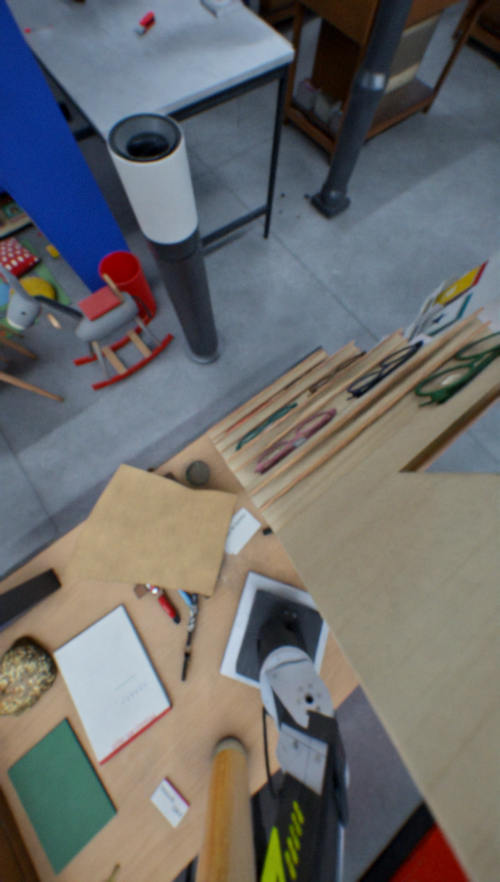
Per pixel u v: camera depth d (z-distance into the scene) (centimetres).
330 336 154.1
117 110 85.1
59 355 147.2
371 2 122.4
